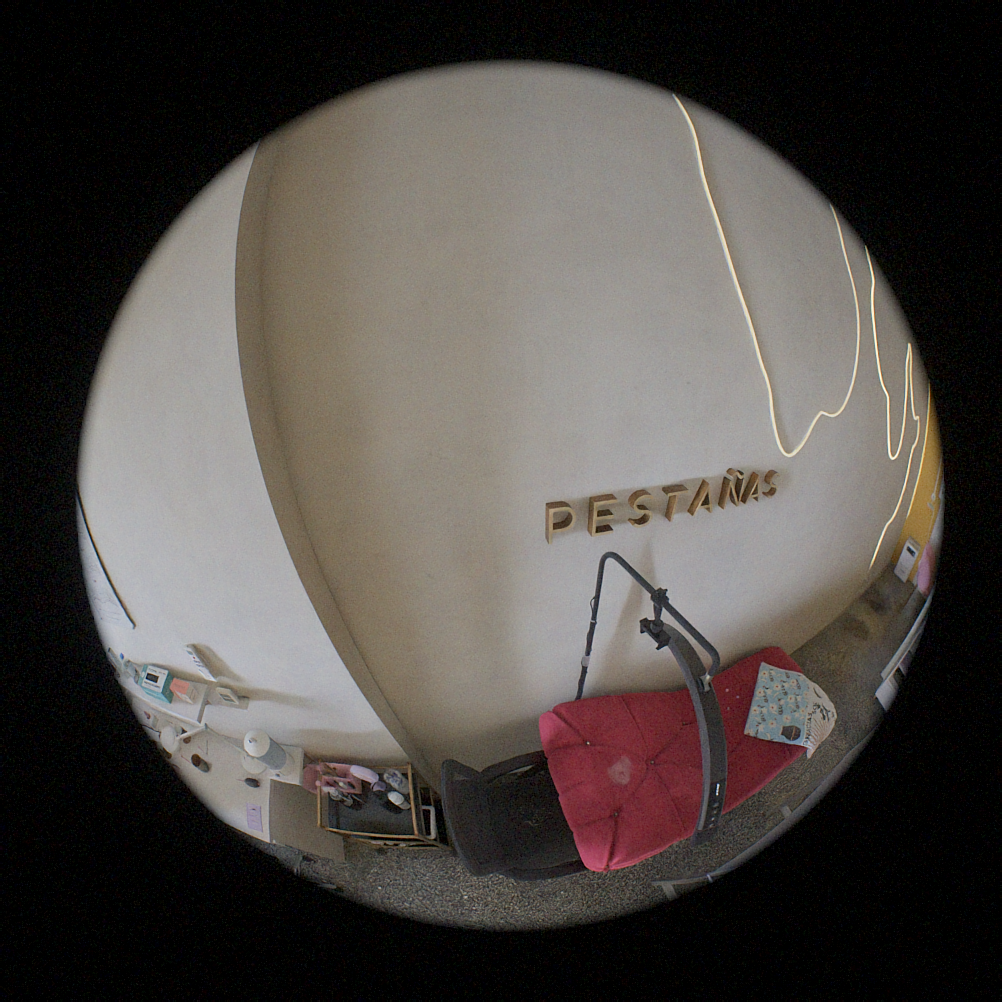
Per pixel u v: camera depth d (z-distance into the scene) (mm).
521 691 1163
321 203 428
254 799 676
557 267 596
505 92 349
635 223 566
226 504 541
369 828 800
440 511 782
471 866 510
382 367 622
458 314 608
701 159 470
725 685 1298
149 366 364
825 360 818
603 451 798
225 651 699
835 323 756
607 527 878
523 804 1011
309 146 332
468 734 1267
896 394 1052
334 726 922
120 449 397
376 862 926
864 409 989
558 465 791
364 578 819
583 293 630
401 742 1070
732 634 1384
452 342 630
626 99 364
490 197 503
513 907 715
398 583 844
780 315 716
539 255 579
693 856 827
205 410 454
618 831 625
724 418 828
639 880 783
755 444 894
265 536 590
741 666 1371
